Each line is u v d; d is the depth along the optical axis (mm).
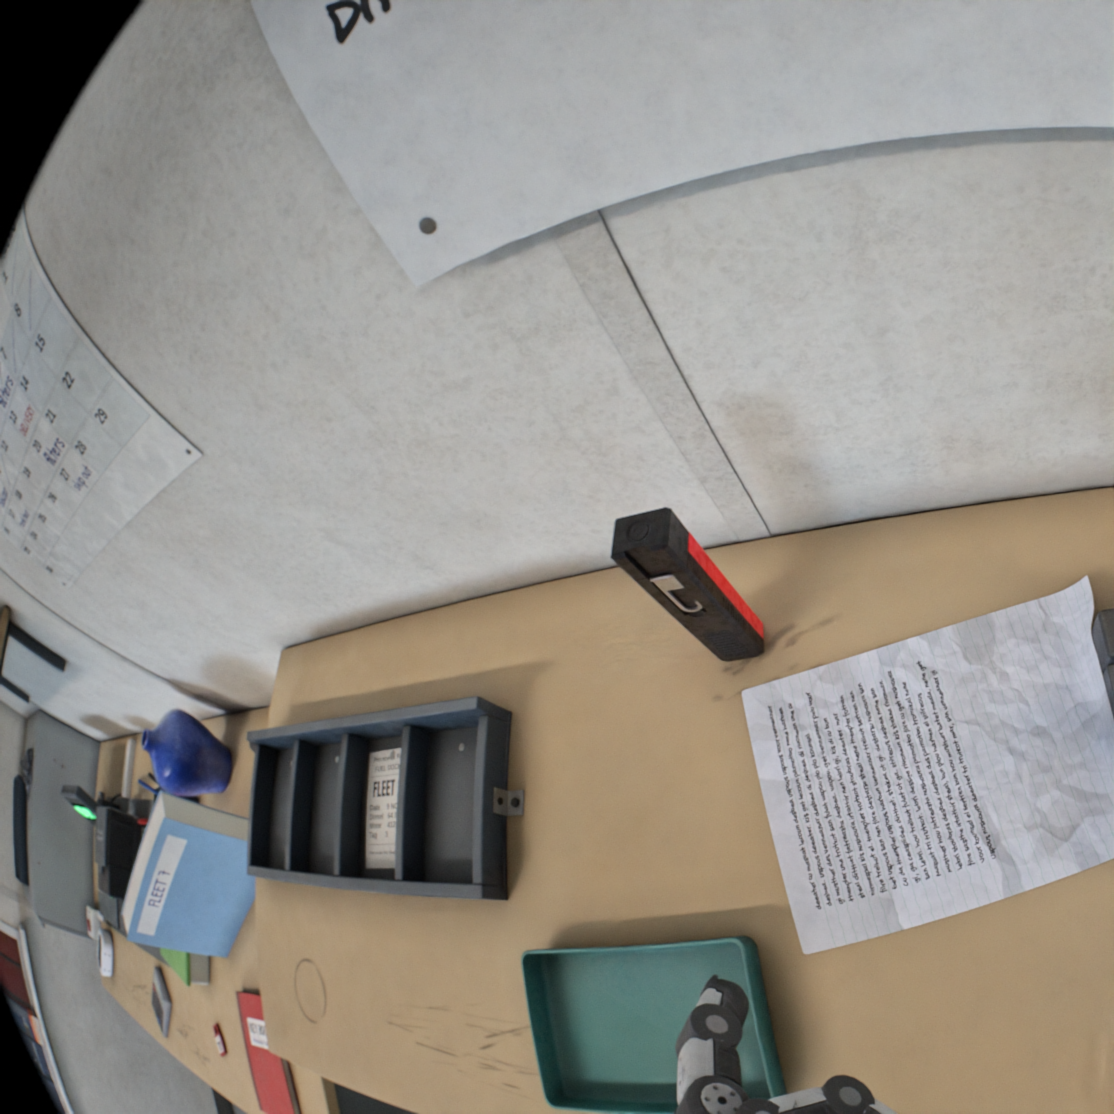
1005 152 265
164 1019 346
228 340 189
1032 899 424
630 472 434
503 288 264
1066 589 513
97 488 177
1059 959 407
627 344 327
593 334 314
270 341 211
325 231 178
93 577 241
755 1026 363
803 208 277
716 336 342
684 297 310
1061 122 231
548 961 395
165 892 339
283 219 156
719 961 402
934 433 464
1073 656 493
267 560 377
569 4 133
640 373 350
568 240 252
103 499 190
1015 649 498
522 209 208
